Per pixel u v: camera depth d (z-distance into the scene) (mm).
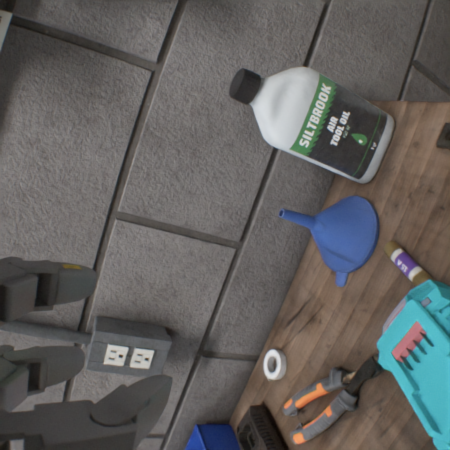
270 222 551
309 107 403
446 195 365
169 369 575
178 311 546
